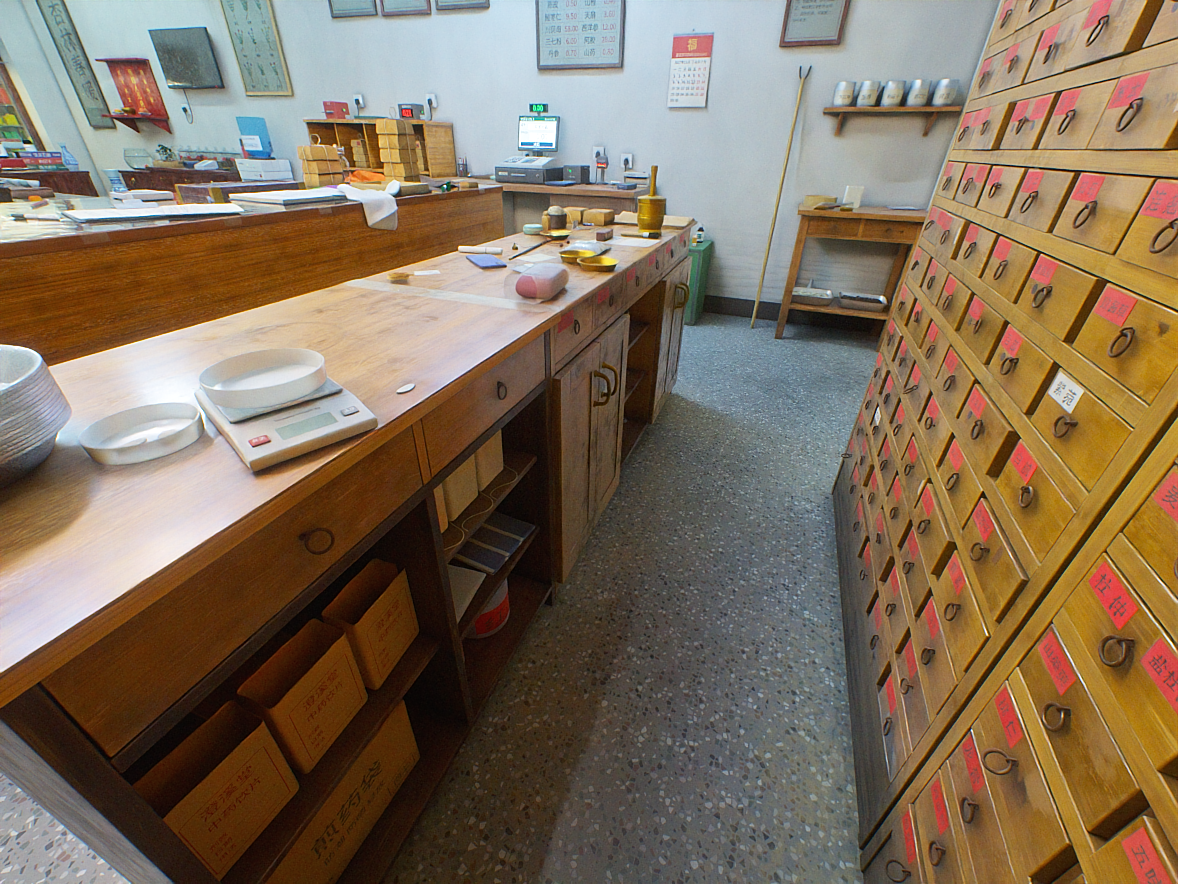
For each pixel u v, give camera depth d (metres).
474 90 3.820
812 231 3.076
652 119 3.478
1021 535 0.639
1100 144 0.643
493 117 3.863
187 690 0.441
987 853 0.577
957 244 1.103
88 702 0.371
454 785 1.019
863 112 3.006
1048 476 0.612
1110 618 0.470
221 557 0.445
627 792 1.015
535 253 1.481
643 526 1.722
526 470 1.119
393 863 0.851
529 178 3.503
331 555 0.570
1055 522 0.580
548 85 3.616
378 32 3.876
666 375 2.291
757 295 3.556
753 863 0.920
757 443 2.225
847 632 1.323
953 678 0.727
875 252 3.374
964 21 2.724
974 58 2.777
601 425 1.435
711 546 1.643
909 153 3.067
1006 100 1.012
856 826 0.974
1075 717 0.490
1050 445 0.621
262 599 0.495
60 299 1.029
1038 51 0.902
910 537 1.013
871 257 3.396
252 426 0.511
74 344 1.064
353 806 0.814
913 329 1.305
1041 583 0.580
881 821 0.880
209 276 1.285
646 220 1.783
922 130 2.995
